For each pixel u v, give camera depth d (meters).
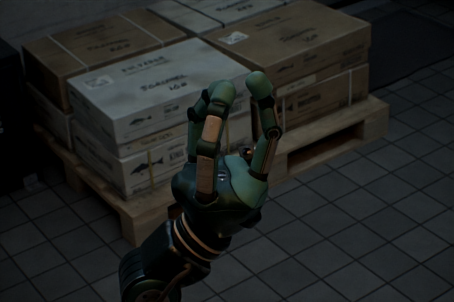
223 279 2.903
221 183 0.876
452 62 4.140
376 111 3.509
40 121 3.526
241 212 0.867
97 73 3.180
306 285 2.856
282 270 2.926
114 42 3.395
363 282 2.853
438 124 3.664
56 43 3.419
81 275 2.955
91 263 3.006
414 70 4.063
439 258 2.932
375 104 3.548
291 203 3.243
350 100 3.525
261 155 0.879
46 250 3.079
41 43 3.431
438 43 4.309
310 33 3.374
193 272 0.919
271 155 0.880
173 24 3.548
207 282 2.894
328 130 3.394
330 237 3.061
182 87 3.051
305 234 3.083
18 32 3.576
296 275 2.901
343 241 3.039
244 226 0.895
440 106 3.791
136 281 0.918
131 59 3.262
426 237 3.031
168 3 3.698
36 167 3.418
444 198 3.219
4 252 3.079
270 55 3.228
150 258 0.919
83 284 2.915
